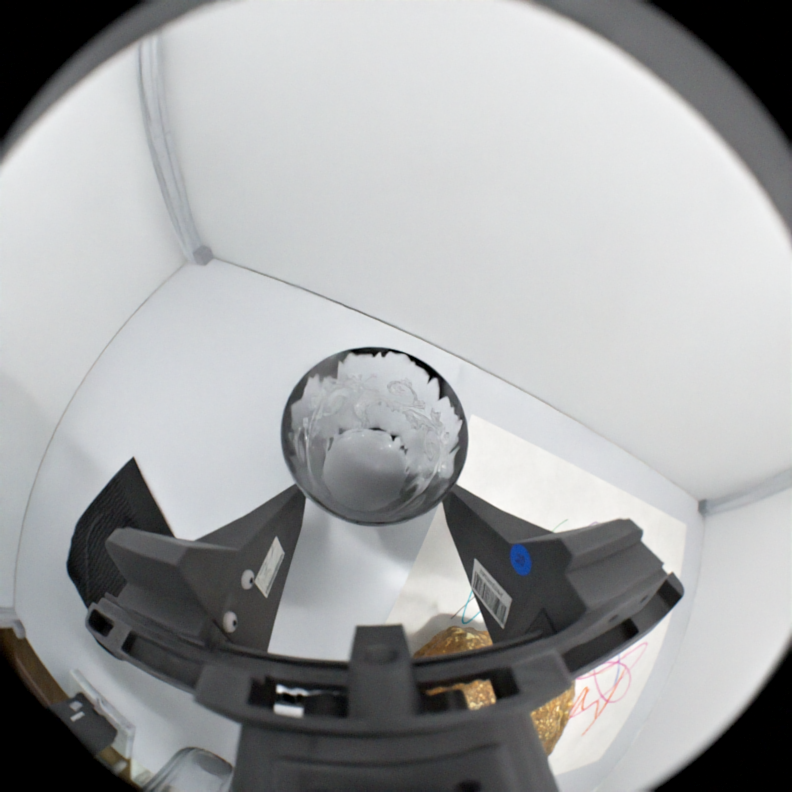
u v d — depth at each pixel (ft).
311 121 0.351
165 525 0.452
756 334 0.215
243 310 0.760
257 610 0.201
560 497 0.658
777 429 0.248
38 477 0.345
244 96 0.293
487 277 0.546
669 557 0.595
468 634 0.380
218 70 0.212
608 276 0.397
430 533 0.576
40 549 0.244
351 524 0.560
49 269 0.267
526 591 0.183
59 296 0.344
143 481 0.479
